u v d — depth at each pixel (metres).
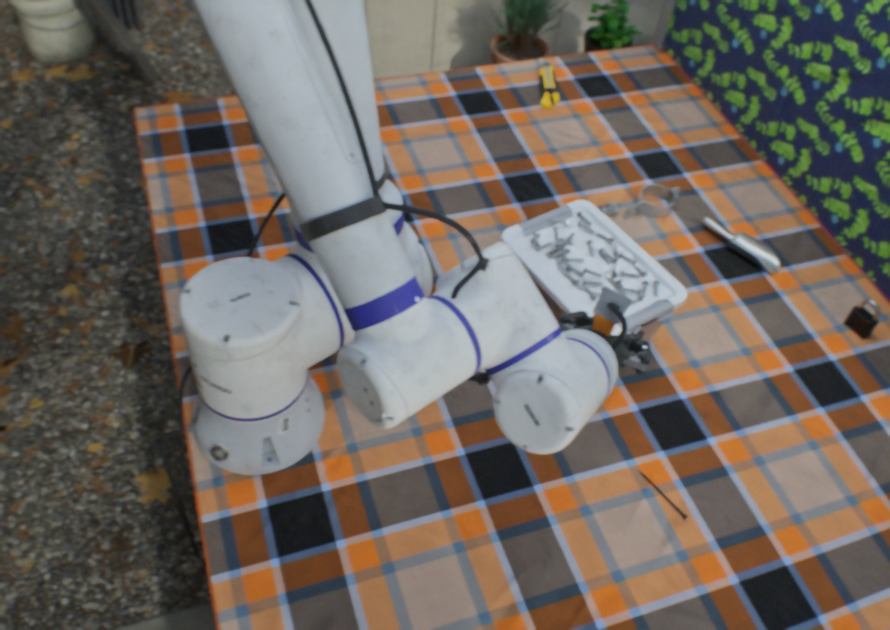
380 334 0.841
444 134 1.823
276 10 0.790
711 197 1.751
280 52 0.788
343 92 0.798
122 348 2.345
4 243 2.575
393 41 2.521
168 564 1.942
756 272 1.610
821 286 1.599
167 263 1.498
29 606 1.848
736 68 1.876
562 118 1.898
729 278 1.593
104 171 2.840
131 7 3.553
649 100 1.974
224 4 0.775
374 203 0.825
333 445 1.275
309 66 0.808
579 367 0.929
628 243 1.421
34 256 2.548
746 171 1.820
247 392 1.111
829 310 1.557
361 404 0.873
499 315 0.893
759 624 1.142
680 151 1.850
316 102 0.805
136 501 2.045
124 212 2.715
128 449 2.139
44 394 2.227
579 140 1.848
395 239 0.852
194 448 1.252
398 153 1.765
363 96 1.018
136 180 2.823
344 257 0.825
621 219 1.682
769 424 1.371
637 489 1.268
